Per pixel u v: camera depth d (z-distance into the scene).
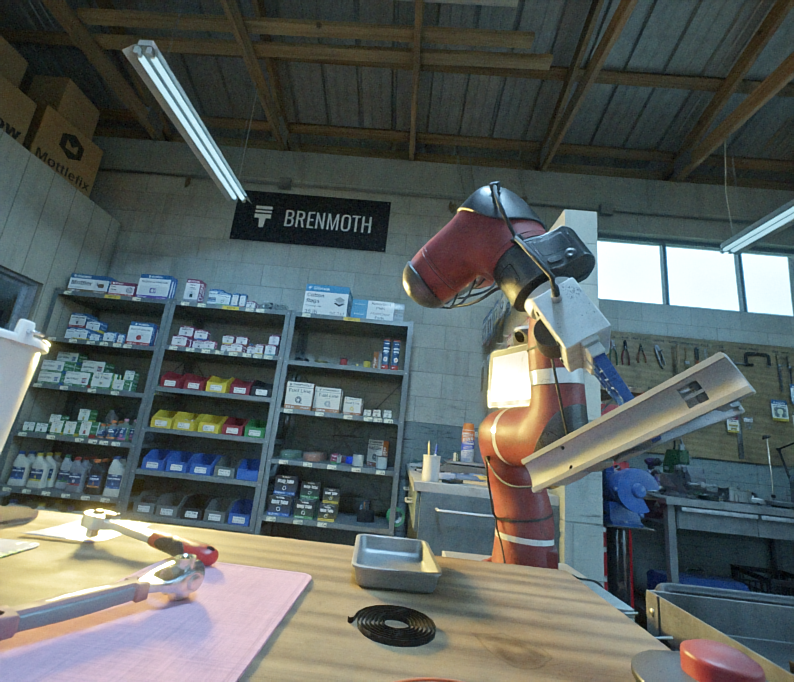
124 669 0.321
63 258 3.110
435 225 3.645
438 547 1.641
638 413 0.374
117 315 3.479
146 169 3.823
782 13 2.741
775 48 3.053
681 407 0.346
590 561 1.577
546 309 0.441
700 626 0.541
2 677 0.297
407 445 3.191
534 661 0.409
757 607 0.644
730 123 3.116
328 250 3.600
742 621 0.640
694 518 2.379
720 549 2.986
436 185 3.740
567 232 0.474
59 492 2.714
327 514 2.689
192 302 3.024
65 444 3.226
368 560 0.677
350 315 3.238
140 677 0.313
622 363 3.290
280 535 3.047
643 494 1.678
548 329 0.449
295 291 3.511
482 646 0.429
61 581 0.480
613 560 1.772
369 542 0.737
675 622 0.588
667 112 3.502
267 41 2.976
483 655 0.410
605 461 0.395
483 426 0.985
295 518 2.667
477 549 1.638
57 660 0.323
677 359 3.262
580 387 0.815
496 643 0.439
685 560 2.972
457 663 0.390
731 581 2.546
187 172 3.809
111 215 3.711
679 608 0.583
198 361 3.374
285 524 3.064
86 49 2.997
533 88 3.448
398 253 3.585
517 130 3.761
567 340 0.419
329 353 3.376
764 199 3.664
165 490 2.966
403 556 0.723
